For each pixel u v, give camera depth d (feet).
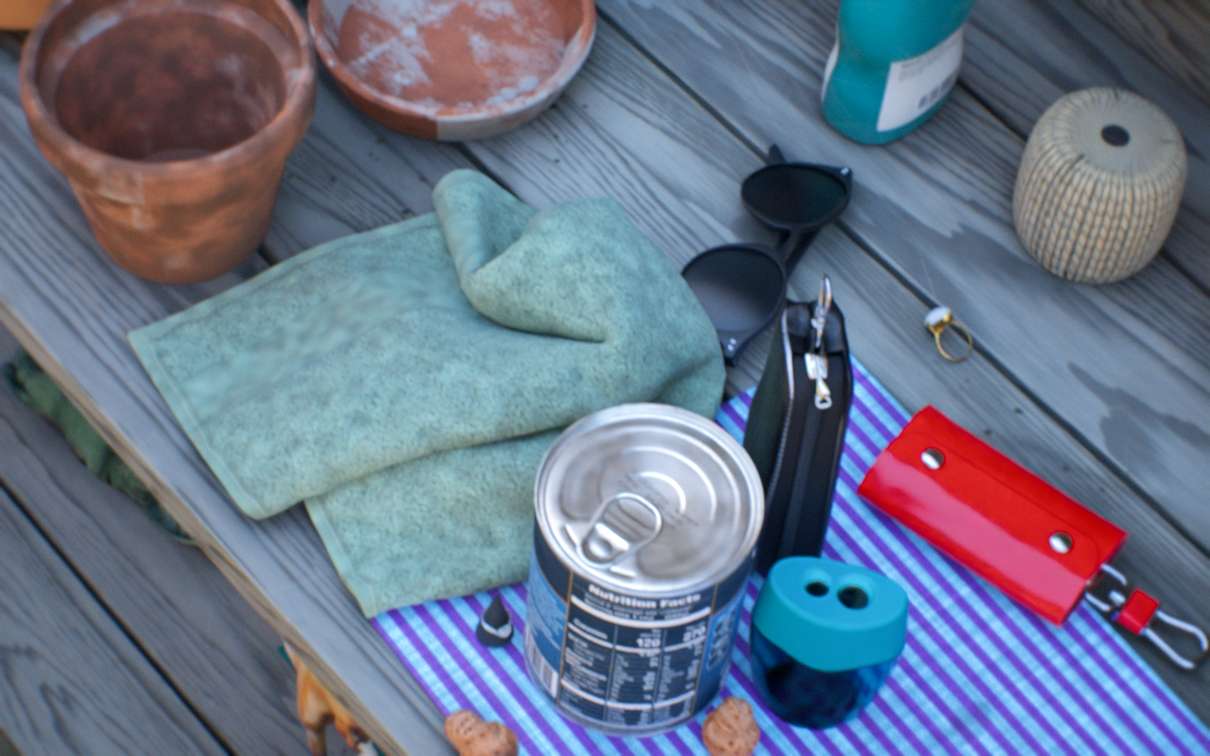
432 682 3.492
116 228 3.733
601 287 3.645
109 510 5.969
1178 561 3.703
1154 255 4.035
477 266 3.744
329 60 4.017
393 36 4.153
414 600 3.522
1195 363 3.916
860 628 3.276
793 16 4.277
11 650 5.734
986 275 3.985
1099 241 3.871
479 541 3.581
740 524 3.245
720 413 3.787
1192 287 4.003
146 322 3.814
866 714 3.512
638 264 3.708
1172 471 3.795
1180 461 3.807
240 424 3.637
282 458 3.578
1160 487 3.777
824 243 3.998
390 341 3.684
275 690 5.729
